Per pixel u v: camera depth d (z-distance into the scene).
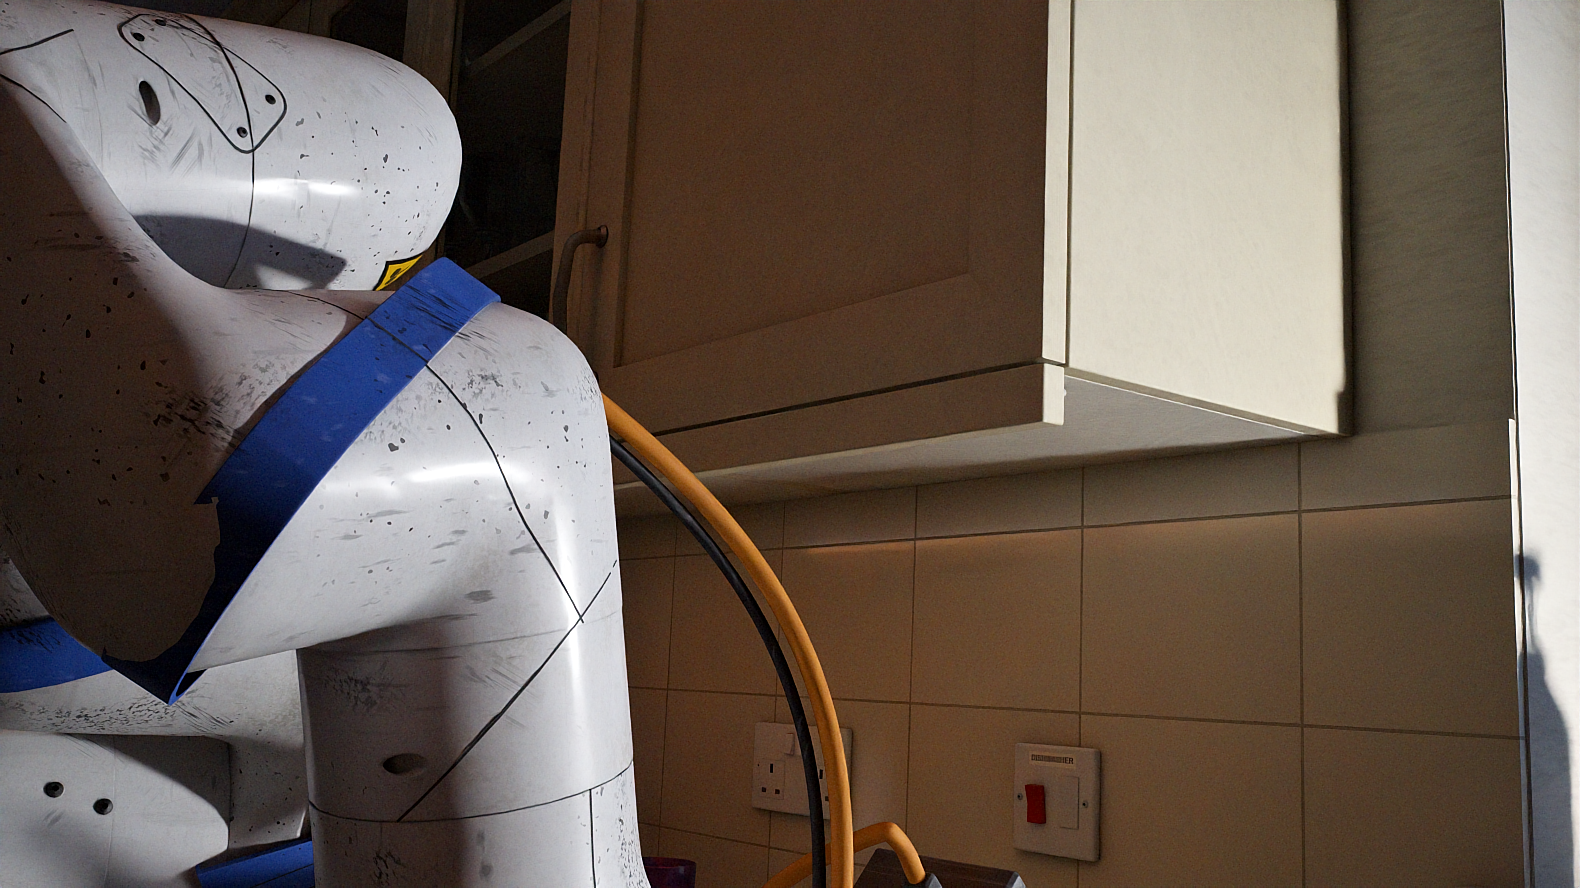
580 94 1.323
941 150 0.933
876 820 1.343
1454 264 0.981
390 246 0.429
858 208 0.992
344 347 0.319
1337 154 1.041
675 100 1.203
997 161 0.879
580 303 1.274
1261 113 0.987
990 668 1.255
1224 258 0.944
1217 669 1.076
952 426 0.879
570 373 0.371
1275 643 1.041
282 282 0.408
